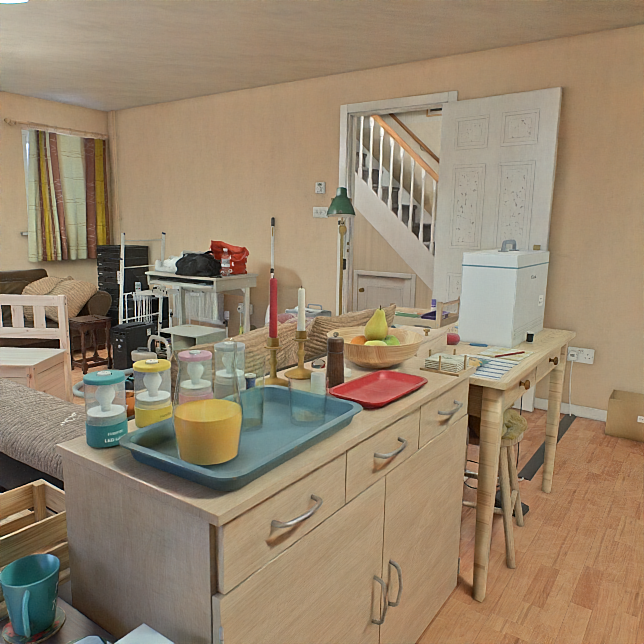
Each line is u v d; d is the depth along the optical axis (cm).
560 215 342.2
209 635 83.2
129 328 430.5
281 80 440.3
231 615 83.4
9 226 514.2
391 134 533.7
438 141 601.5
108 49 368.0
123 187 583.6
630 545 209.1
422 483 140.0
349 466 108.0
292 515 93.8
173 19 310.8
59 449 99.5
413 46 350.2
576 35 324.2
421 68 380.5
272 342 135.5
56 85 470.6
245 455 95.6
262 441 101.8
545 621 168.0
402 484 129.8
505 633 162.8
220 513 77.5
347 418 106.4
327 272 448.3
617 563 197.7
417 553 142.6
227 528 80.4
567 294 346.0
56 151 528.4
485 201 358.2
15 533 100.1
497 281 203.5
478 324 209.8
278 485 87.5
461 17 299.9
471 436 195.2
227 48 361.2
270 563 90.1
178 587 86.0
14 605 88.2
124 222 590.5
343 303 443.2
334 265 443.5
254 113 469.6
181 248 544.5
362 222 566.6
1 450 141.7
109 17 309.5
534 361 184.8
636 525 223.3
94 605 101.7
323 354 193.7
